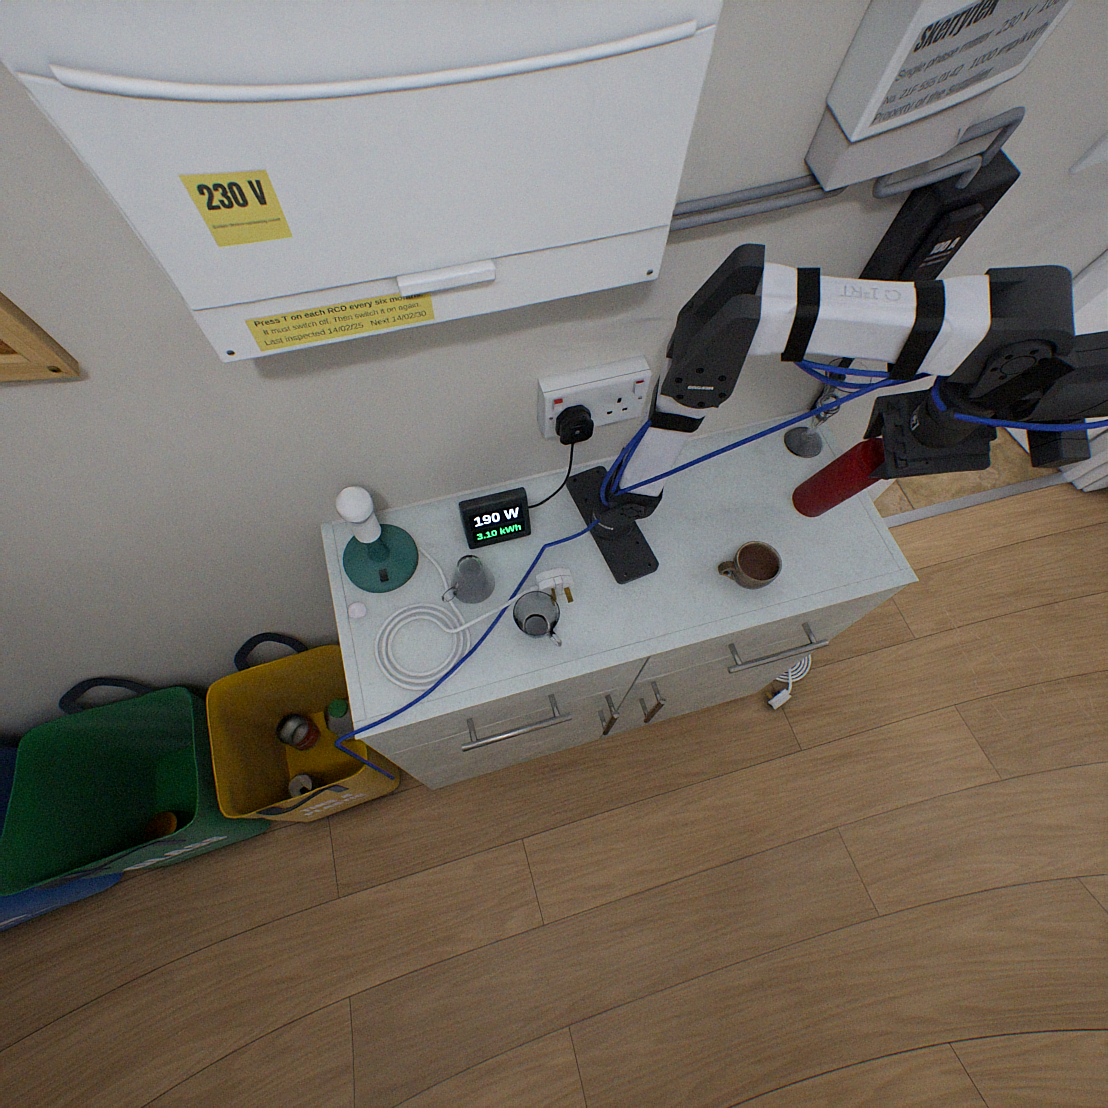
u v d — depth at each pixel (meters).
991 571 1.880
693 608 0.928
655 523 0.986
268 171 0.418
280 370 0.690
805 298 0.546
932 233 0.723
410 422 0.824
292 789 1.473
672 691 1.243
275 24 0.370
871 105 0.562
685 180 0.627
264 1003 1.407
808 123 0.619
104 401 0.666
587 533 0.976
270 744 1.522
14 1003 1.431
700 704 1.522
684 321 0.633
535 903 1.490
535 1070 1.367
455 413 0.833
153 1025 1.402
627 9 0.407
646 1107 1.353
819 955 1.464
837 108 0.592
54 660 1.123
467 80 0.403
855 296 0.547
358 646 0.892
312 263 0.479
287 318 0.519
